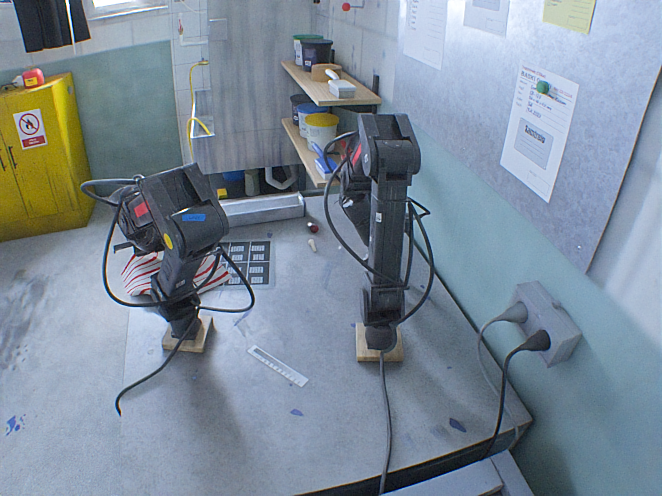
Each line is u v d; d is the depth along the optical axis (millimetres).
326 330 874
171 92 2801
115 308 2105
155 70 2664
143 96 2748
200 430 663
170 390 726
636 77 410
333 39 1669
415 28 958
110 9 2299
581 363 603
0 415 1465
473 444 656
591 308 577
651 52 383
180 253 538
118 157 2954
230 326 871
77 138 2615
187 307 783
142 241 790
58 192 2499
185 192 577
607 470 532
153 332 841
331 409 717
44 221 2596
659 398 443
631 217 479
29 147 2243
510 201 738
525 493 550
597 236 535
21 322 1935
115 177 3039
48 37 2137
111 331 1968
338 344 844
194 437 650
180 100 2853
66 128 2377
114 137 2852
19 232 2566
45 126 2210
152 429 652
